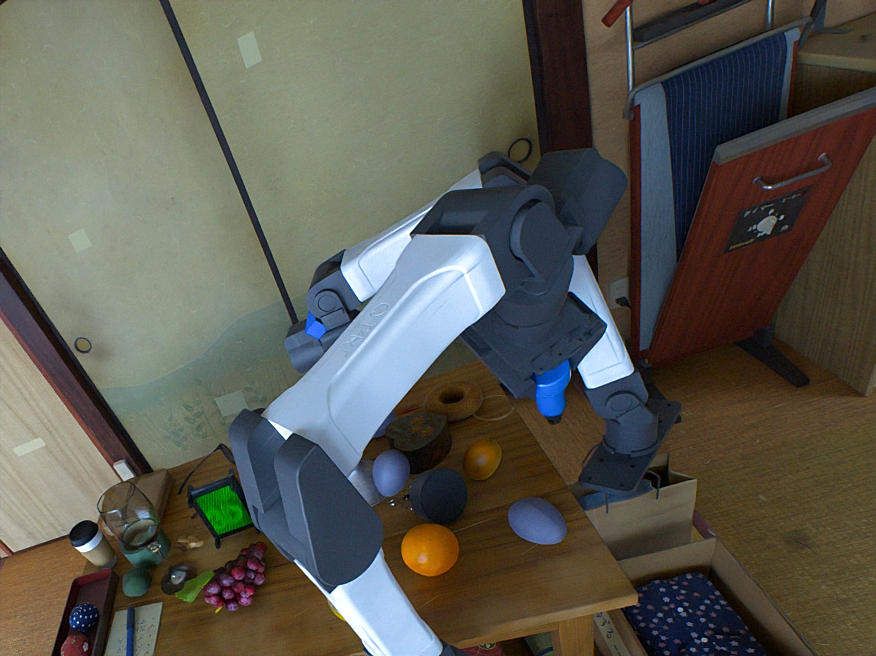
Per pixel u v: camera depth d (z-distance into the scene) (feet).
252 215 5.415
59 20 4.533
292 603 2.822
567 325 1.583
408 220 2.107
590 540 2.312
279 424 1.235
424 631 1.705
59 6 4.466
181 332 6.442
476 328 1.706
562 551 2.337
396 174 5.074
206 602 3.106
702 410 5.074
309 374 1.274
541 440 5.745
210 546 3.434
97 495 8.119
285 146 4.988
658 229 4.584
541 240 1.187
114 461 7.592
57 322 6.456
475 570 2.471
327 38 4.420
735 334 4.995
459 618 2.344
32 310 6.267
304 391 1.241
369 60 4.499
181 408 7.157
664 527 3.853
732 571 3.416
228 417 7.202
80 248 5.856
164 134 5.083
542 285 1.319
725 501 4.375
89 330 6.500
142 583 3.341
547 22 4.159
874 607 3.387
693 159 4.139
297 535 1.260
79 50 4.673
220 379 6.830
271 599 2.905
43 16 4.518
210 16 4.374
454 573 2.511
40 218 5.670
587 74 4.365
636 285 4.933
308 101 4.736
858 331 4.243
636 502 3.715
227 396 6.987
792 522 4.009
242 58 4.557
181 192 5.419
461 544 2.603
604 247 5.313
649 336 5.237
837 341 4.492
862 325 4.185
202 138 5.086
